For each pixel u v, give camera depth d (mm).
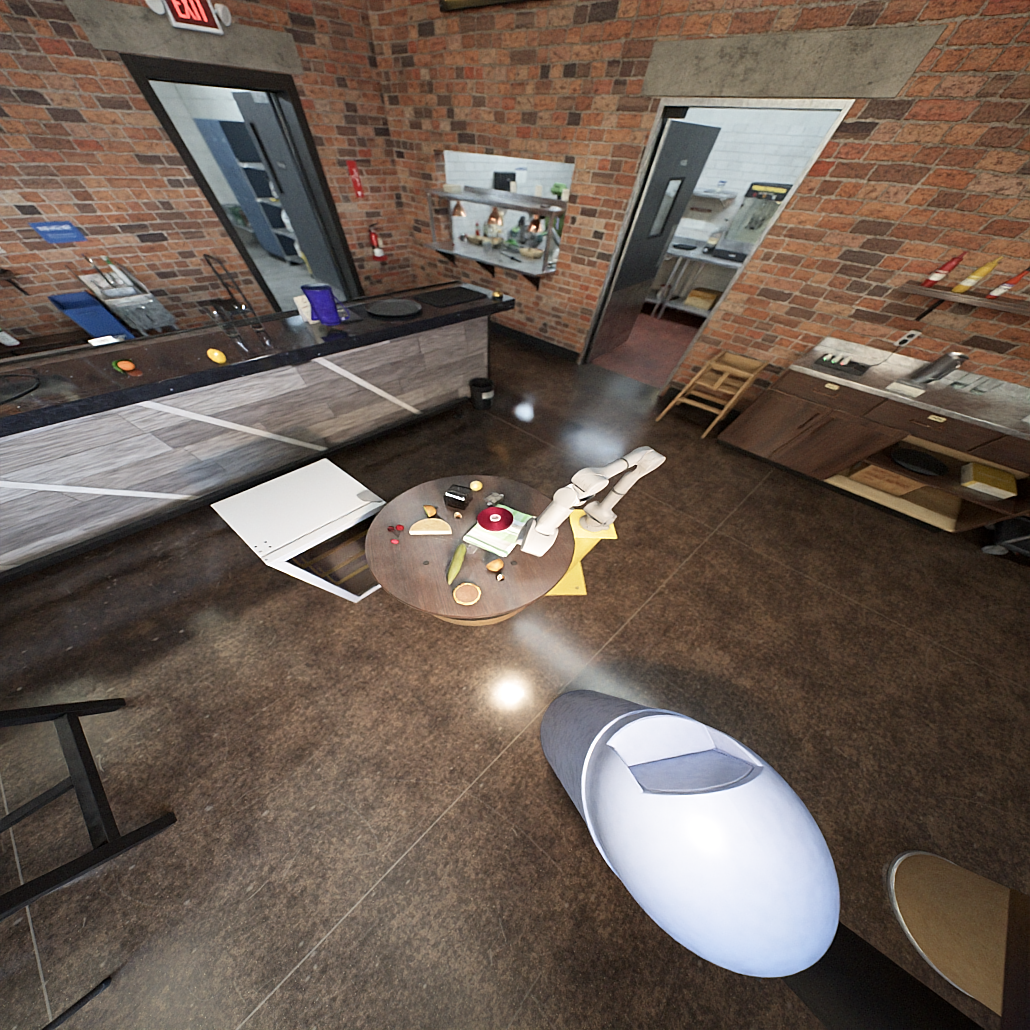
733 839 545
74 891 1080
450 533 1066
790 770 1380
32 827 1171
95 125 2286
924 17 1378
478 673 1571
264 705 1446
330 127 2982
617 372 3685
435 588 941
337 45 2675
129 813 1206
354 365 2090
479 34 2313
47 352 1780
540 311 3605
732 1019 978
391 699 1484
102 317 2658
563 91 2244
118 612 1683
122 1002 951
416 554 1013
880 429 2034
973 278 1670
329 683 1514
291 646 1613
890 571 2071
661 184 2456
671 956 1049
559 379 3517
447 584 951
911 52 1441
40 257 2536
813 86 1644
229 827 1194
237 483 2048
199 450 1873
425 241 3943
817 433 2268
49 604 1694
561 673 1588
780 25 1590
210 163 5632
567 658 1636
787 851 537
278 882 1113
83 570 1826
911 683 1632
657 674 1606
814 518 2343
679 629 1760
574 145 2411
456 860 1166
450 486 1213
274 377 1836
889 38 1449
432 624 1717
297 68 2633
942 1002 639
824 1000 718
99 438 1543
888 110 1568
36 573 1802
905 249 1814
